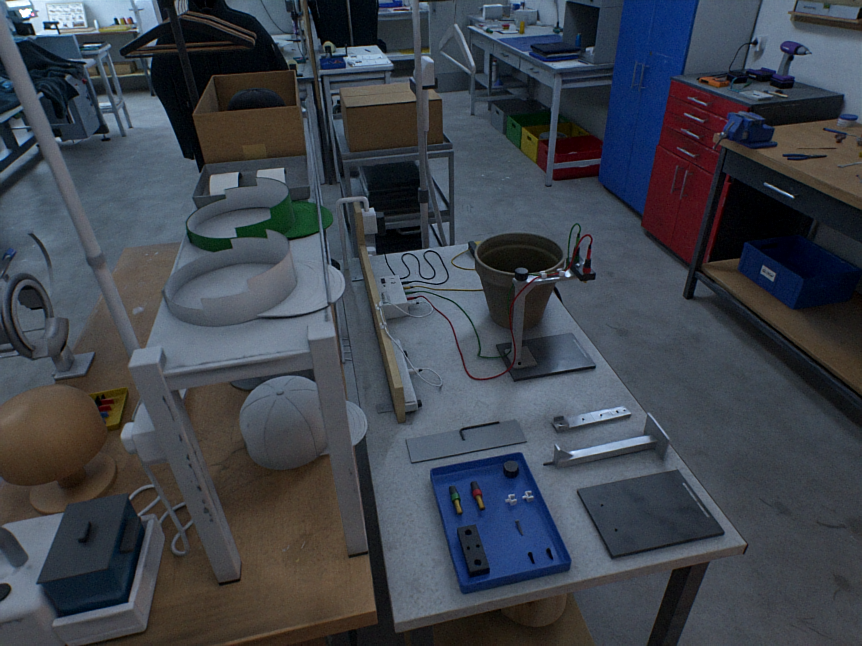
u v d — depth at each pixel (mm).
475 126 6125
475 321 1655
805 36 3004
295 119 1272
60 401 1028
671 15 3376
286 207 1006
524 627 1458
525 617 1418
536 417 1321
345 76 4420
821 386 2547
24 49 4792
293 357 734
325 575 959
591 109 5341
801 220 3073
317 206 1087
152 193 4790
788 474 2152
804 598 1764
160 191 4823
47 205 4635
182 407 767
